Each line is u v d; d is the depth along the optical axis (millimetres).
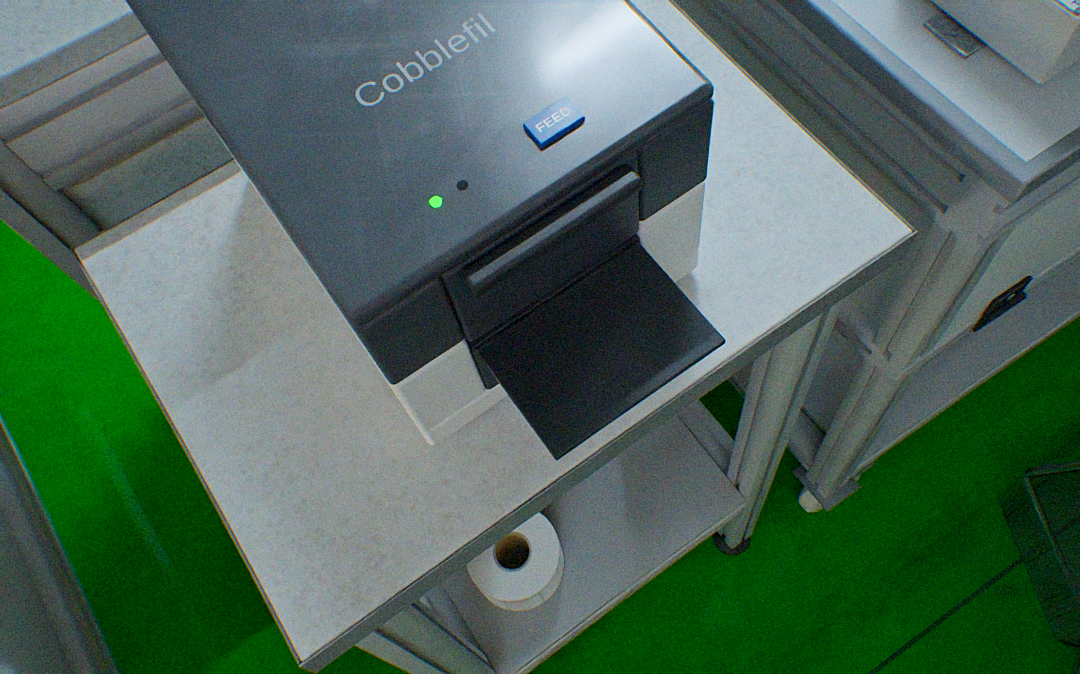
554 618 1133
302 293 655
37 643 837
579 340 520
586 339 520
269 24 509
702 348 511
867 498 1456
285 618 563
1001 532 1420
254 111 486
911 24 697
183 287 666
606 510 1181
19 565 893
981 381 1334
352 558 574
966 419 1493
